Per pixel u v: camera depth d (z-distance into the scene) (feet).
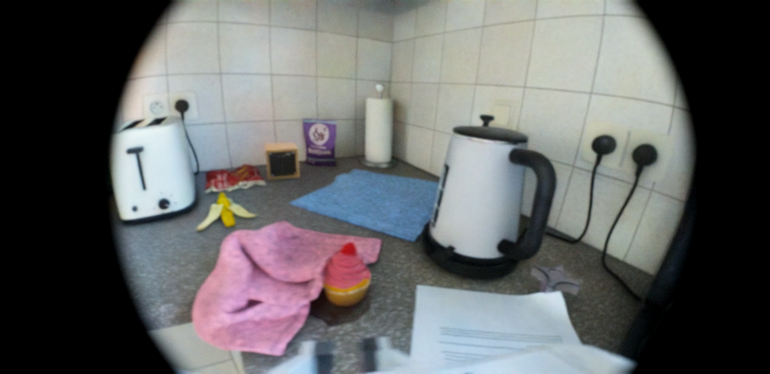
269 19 2.400
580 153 1.633
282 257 1.149
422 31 2.727
